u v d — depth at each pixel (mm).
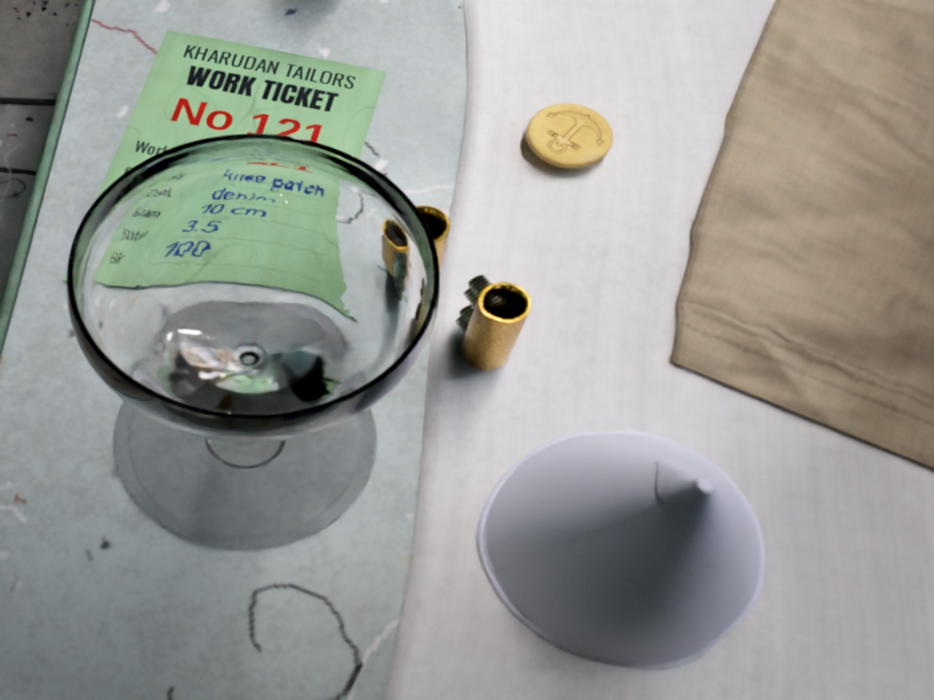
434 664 422
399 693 417
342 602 430
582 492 404
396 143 511
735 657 425
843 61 530
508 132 514
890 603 434
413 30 536
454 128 515
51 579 432
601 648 418
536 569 417
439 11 541
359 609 430
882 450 458
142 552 437
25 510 442
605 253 491
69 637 424
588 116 507
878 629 430
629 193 503
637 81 526
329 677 420
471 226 495
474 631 427
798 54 531
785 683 421
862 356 471
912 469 455
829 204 499
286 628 426
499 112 518
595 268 488
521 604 426
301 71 524
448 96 522
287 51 530
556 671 421
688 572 386
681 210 499
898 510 448
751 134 513
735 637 427
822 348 472
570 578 407
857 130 515
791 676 422
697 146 513
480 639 426
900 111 519
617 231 495
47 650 422
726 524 380
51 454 451
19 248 487
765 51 532
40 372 465
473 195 501
